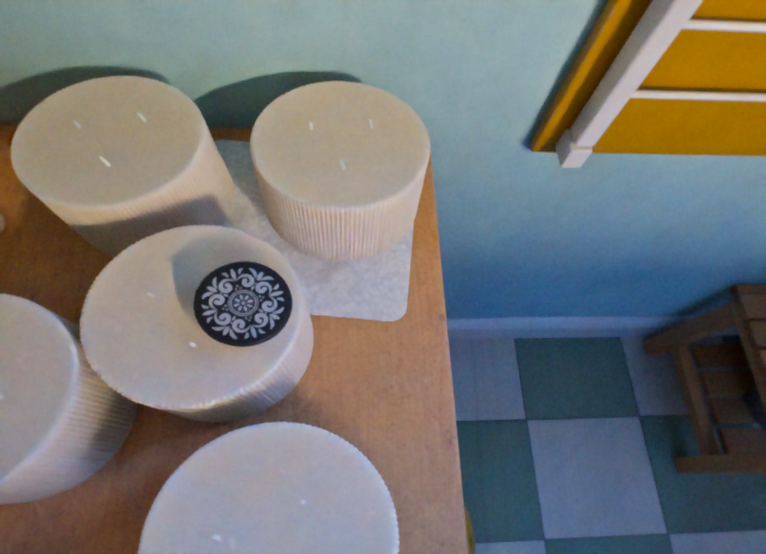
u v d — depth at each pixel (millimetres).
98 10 409
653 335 1436
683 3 367
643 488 1268
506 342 1407
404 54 463
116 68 467
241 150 531
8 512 378
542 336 1405
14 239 472
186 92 499
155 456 402
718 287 1111
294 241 471
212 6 409
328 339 453
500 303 1167
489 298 1131
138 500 388
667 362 1416
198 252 370
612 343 1428
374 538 300
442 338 461
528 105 533
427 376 445
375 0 409
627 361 1409
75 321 443
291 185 400
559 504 1238
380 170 413
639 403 1360
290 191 397
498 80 497
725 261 968
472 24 434
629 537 1217
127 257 363
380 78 490
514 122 559
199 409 336
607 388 1371
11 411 317
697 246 896
